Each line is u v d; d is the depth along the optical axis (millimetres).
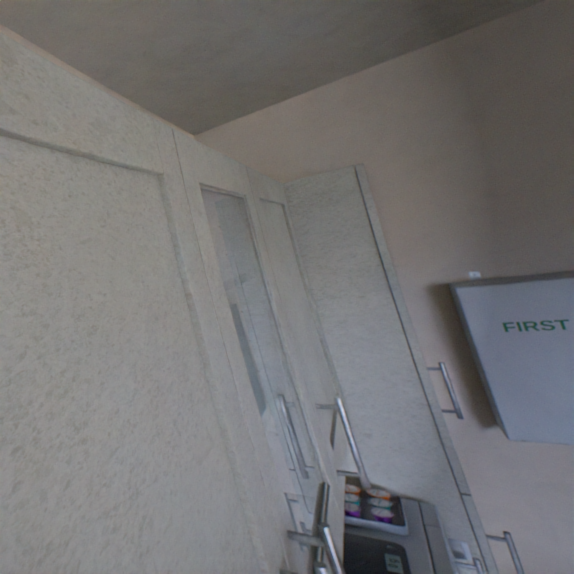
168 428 381
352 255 1303
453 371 1566
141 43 1095
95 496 275
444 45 1542
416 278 1601
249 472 496
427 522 1154
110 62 1153
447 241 1553
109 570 270
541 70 1427
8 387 233
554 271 1429
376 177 1648
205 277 543
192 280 501
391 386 1274
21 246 269
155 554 316
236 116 1866
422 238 1587
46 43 1001
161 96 1460
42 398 254
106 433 301
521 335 1370
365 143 1662
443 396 1584
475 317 1419
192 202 570
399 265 1624
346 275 1313
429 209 1574
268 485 538
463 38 1517
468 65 1512
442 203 1556
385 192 1635
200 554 372
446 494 1229
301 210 1367
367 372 1301
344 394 1335
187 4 980
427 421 1238
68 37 997
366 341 1297
